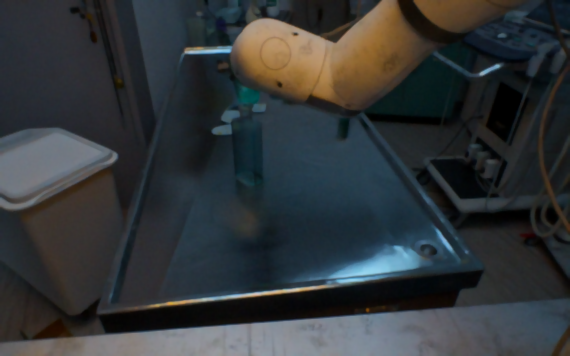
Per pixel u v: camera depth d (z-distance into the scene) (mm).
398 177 887
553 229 1748
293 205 794
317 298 607
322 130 1087
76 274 1384
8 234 1348
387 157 957
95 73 1624
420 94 2957
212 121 1132
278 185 855
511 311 548
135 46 1636
